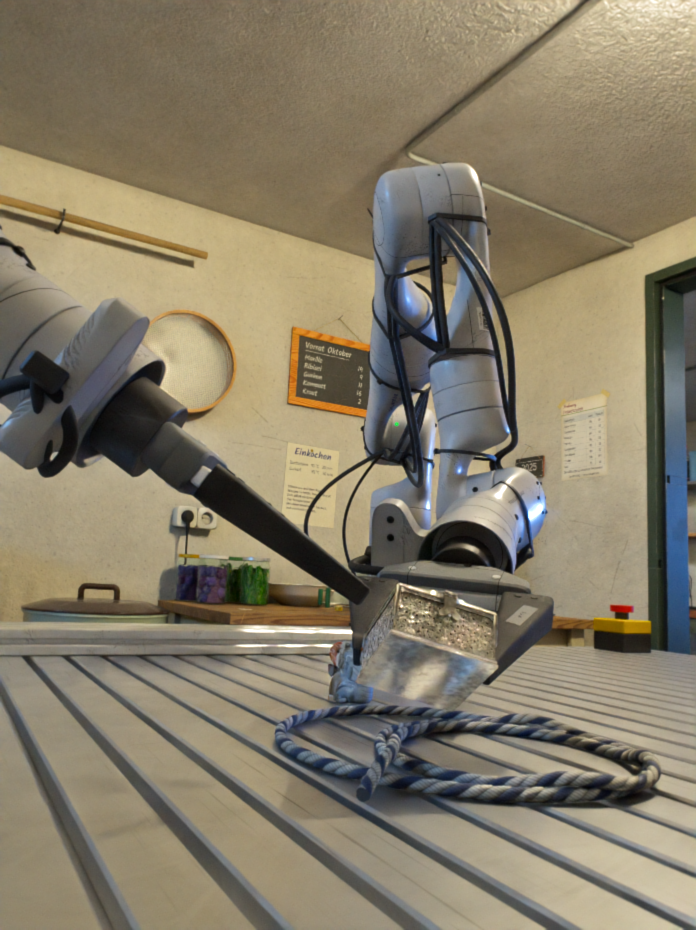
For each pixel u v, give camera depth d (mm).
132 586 2250
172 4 1602
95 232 2301
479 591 507
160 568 2300
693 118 1896
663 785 402
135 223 2371
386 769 406
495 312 3149
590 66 1726
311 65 1771
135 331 347
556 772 363
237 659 876
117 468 2263
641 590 2395
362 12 1597
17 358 373
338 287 2748
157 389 400
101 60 1791
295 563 370
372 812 335
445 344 711
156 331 2370
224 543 2417
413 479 1010
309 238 2683
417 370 923
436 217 719
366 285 2815
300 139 2075
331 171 2231
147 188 2387
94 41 1728
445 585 513
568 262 2772
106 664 774
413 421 877
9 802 319
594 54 1687
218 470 355
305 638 968
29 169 2218
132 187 2378
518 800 353
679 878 272
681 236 2423
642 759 418
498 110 1904
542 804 356
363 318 2793
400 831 314
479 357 715
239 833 296
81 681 655
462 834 308
